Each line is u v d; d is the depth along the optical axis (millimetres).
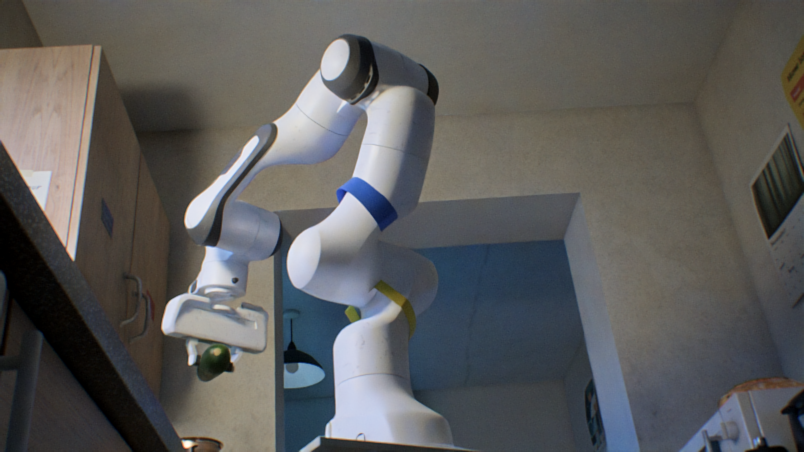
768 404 1987
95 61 2052
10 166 640
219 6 2530
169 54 2678
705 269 2732
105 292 1982
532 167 2928
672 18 2728
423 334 4568
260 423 2447
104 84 2082
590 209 2843
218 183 1556
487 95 2969
